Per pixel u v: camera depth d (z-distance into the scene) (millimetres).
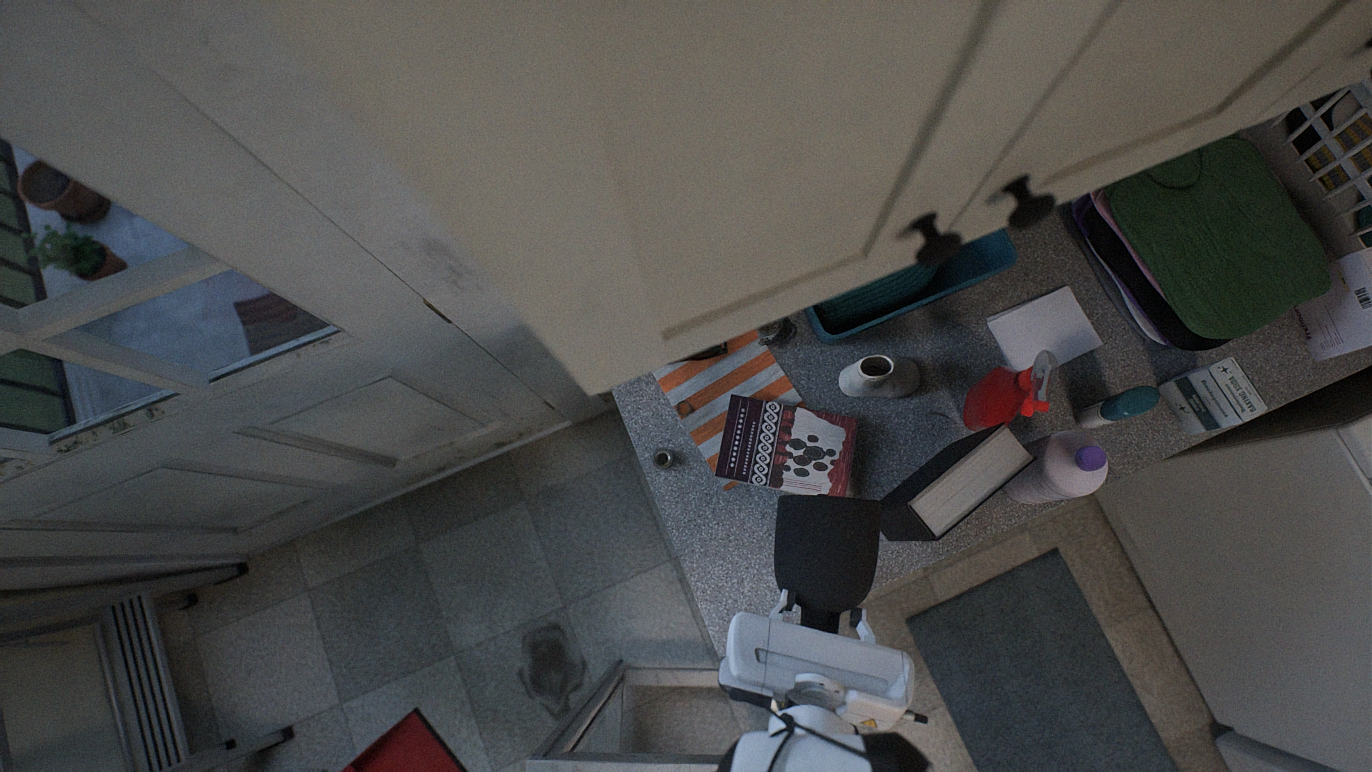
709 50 259
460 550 1994
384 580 1976
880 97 342
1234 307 1067
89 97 539
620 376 581
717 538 1115
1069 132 472
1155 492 1710
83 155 584
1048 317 1188
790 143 349
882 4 275
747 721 1899
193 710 1903
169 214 683
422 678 1921
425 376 1329
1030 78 370
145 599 1647
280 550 1993
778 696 773
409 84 205
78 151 578
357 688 1915
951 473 902
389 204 773
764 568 1105
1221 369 1048
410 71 201
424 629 1948
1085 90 416
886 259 578
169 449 1164
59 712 1615
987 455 908
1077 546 2000
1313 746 1537
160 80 549
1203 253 1086
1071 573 1978
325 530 2006
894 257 583
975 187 500
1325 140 1133
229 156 646
